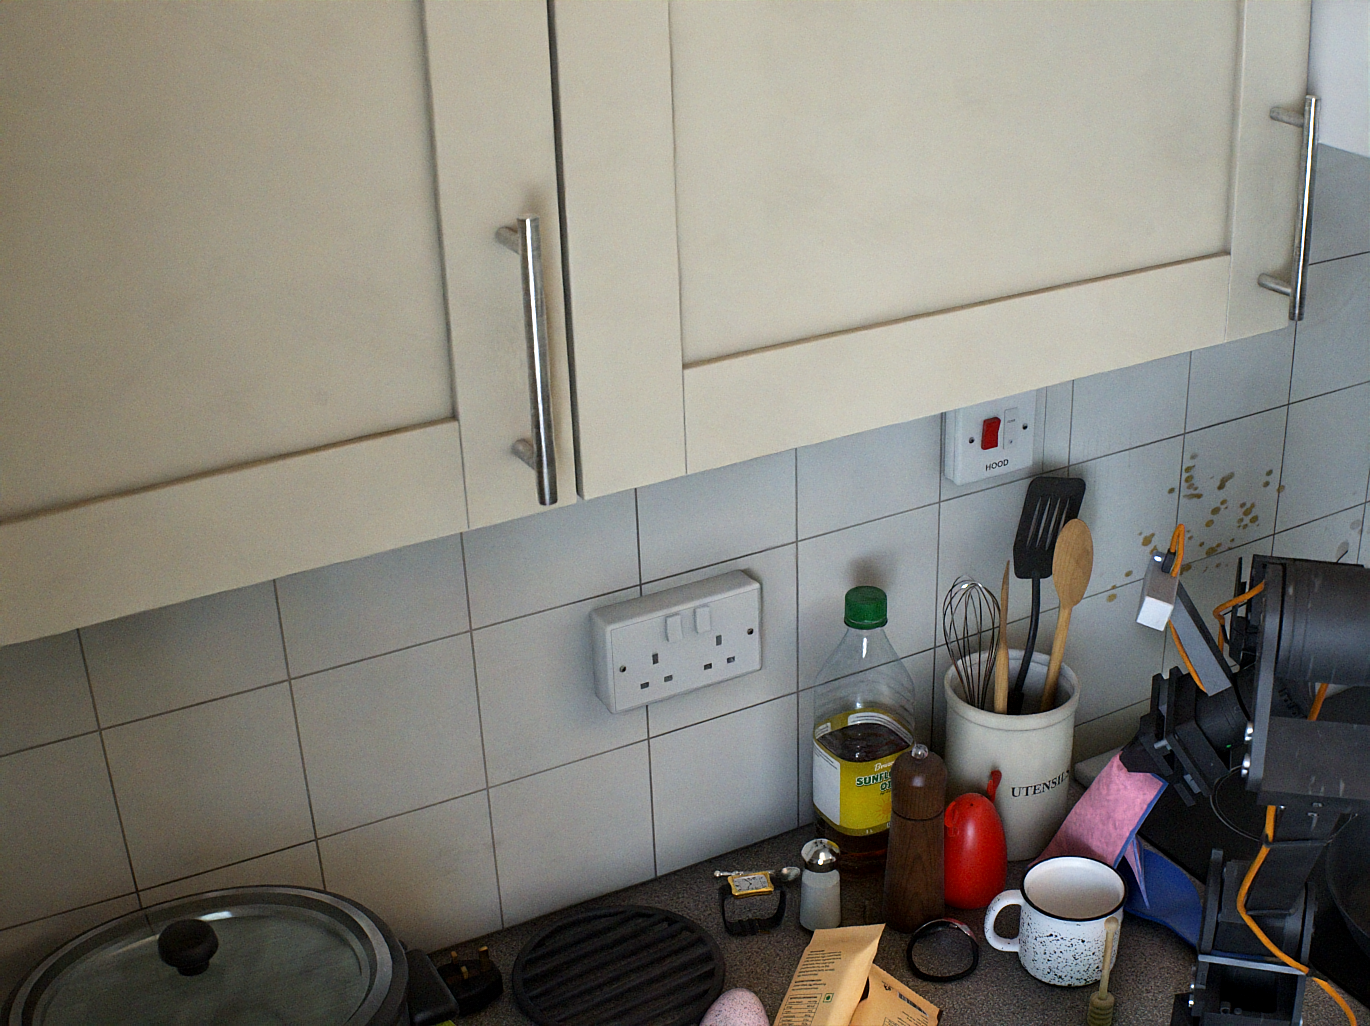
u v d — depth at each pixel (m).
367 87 0.908
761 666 1.516
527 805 1.491
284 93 0.887
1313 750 0.949
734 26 0.999
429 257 0.960
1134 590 1.767
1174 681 1.443
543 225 0.978
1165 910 1.503
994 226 1.143
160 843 1.332
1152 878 1.552
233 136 0.882
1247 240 1.252
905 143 1.085
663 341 1.043
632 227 1.006
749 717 1.575
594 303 1.012
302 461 0.959
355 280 0.944
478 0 0.911
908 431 1.545
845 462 1.523
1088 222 1.181
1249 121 1.211
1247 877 1.077
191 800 1.332
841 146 1.063
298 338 0.940
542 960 1.490
